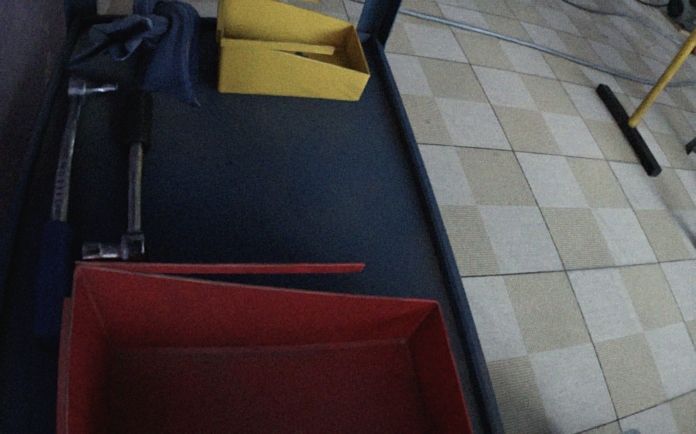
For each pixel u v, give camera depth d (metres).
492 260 0.884
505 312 0.822
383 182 0.512
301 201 0.472
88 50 0.453
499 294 0.842
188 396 0.337
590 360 0.801
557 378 0.765
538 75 1.335
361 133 0.548
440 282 0.456
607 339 0.838
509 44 1.401
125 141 0.434
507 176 1.032
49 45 0.663
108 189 0.426
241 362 0.363
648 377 0.806
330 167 0.507
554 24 1.605
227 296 0.303
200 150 0.479
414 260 0.463
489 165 1.037
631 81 1.524
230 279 0.406
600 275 0.931
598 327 0.850
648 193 1.150
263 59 0.504
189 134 0.488
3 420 0.283
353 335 0.383
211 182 0.460
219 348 0.363
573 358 0.796
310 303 0.328
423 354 0.376
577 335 0.828
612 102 1.322
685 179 1.254
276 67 0.516
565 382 0.763
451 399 0.332
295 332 0.361
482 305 0.820
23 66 0.557
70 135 0.420
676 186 1.215
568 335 0.823
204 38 0.587
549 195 1.032
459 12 1.440
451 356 0.337
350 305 0.340
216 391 0.345
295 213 0.462
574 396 0.750
